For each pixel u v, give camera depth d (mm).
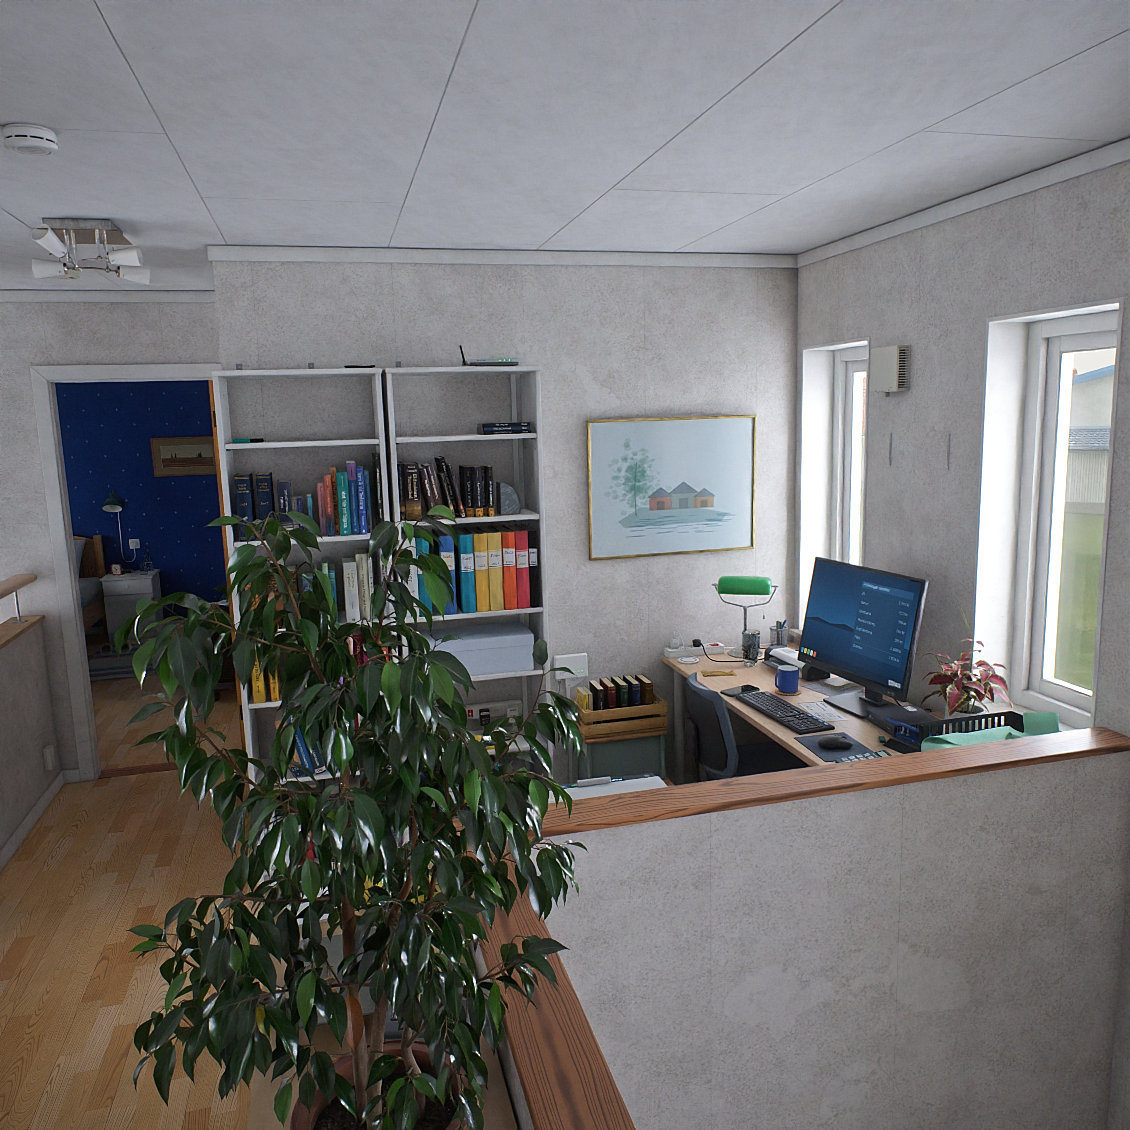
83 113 1930
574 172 2518
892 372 3286
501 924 1647
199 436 8037
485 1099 1378
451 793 3648
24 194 2577
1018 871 2408
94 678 6602
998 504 2983
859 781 2227
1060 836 2427
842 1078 2362
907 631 2985
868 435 3557
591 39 1628
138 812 4304
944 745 2672
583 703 3853
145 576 7725
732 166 2505
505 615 3883
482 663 3612
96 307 4401
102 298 4390
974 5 1535
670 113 2044
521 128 2119
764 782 2238
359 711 905
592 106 1982
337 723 930
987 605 3032
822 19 1573
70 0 1420
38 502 4464
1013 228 2748
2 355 4330
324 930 1849
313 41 1601
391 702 877
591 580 3959
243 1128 2353
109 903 3487
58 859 3857
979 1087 2488
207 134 2094
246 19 1506
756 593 3896
